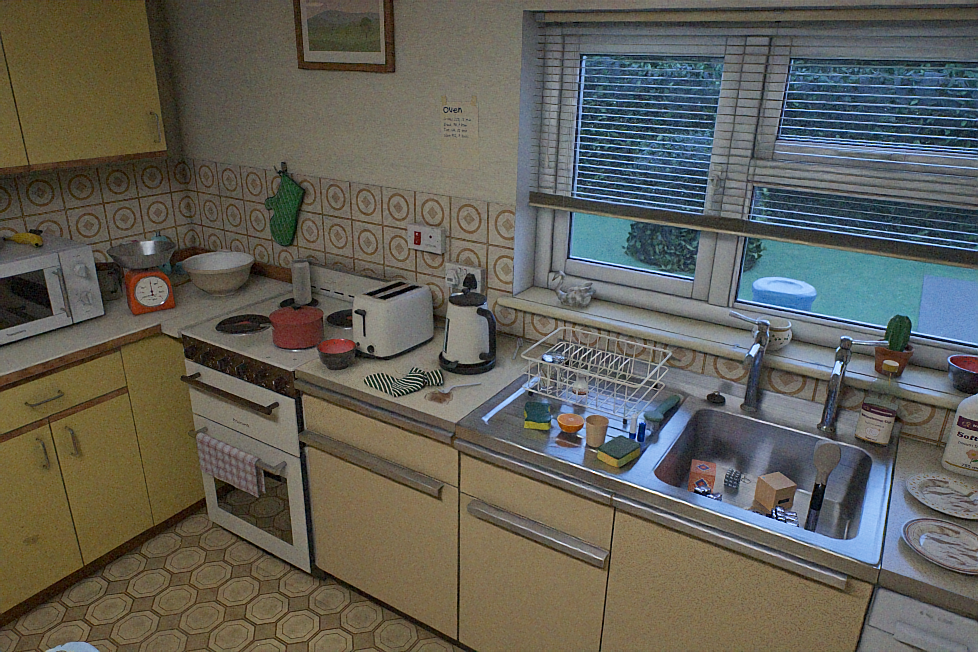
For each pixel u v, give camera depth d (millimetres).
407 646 2254
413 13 2199
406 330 2204
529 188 2266
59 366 2199
